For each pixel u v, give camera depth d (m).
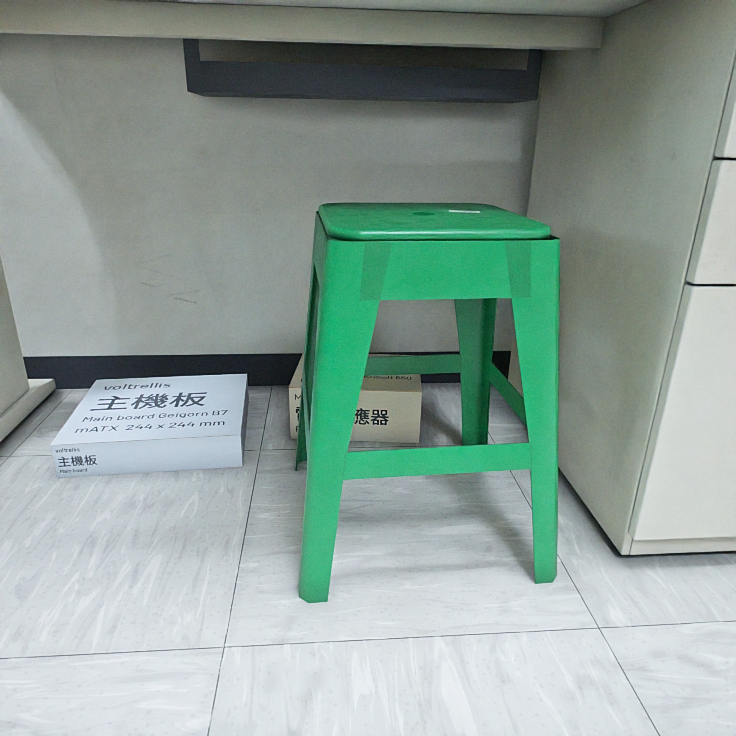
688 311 0.657
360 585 0.767
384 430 1.113
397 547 0.838
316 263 0.764
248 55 1.104
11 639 0.677
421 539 0.856
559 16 0.828
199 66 0.954
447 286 0.642
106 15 0.784
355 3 0.775
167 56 1.094
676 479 0.743
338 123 1.161
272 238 1.236
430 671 0.646
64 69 1.089
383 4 0.778
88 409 1.087
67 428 1.017
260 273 1.262
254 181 1.190
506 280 0.649
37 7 0.775
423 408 1.263
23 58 1.077
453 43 0.830
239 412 1.086
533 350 0.678
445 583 0.773
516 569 0.800
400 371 0.995
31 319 1.261
